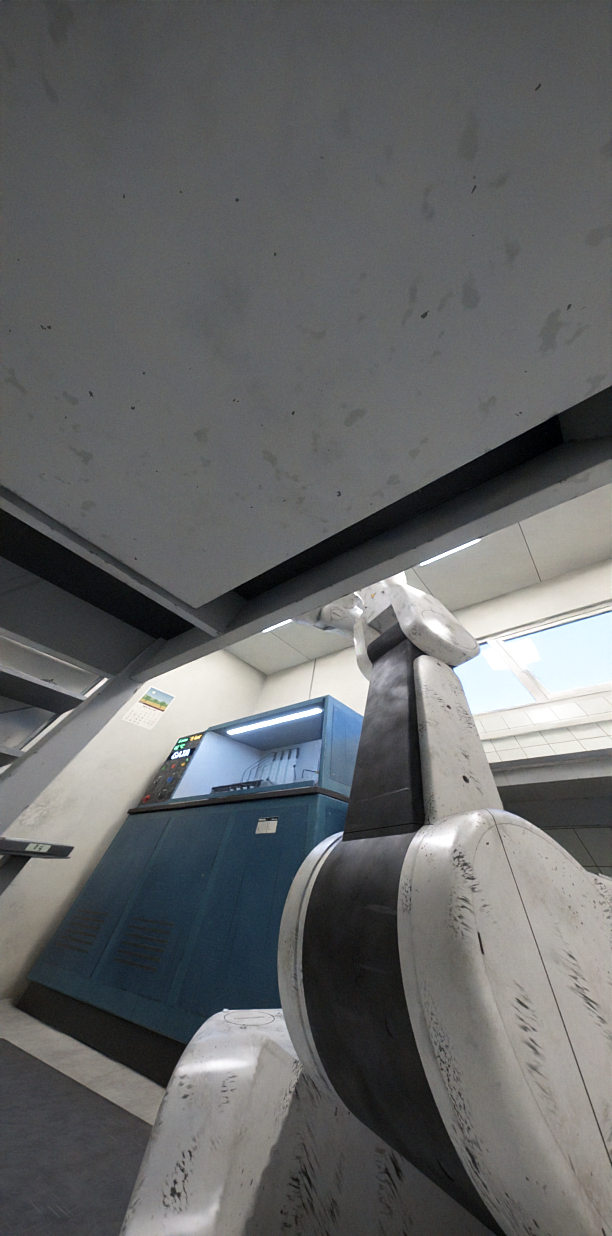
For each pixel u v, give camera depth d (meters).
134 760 2.197
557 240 0.140
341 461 0.216
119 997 1.012
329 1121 0.165
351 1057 0.137
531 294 0.153
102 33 0.110
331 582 0.301
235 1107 0.176
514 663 2.166
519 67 0.111
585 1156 0.088
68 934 1.343
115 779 2.038
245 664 3.849
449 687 0.369
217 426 0.203
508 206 0.134
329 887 0.200
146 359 0.178
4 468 0.230
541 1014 0.112
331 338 0.168
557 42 0.108
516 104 0.117
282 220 0.139
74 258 0.150
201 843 1.376
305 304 0.159
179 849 1.415
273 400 0.191
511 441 0.284
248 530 0.261
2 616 0.374
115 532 0.268
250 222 0.140
